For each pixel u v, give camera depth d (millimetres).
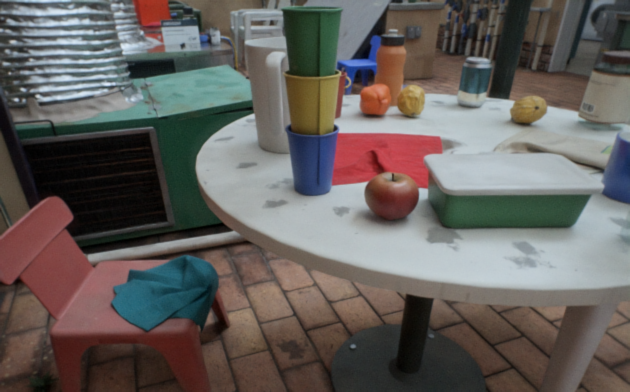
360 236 549
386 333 1337
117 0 2424
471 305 1479
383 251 519
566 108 3741
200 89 1903
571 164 589
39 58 1494
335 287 1563
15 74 1476
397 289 495
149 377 1208
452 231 561
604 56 893
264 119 780
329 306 1472
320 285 1572
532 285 465
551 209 549
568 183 538
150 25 3554
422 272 482
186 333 1001
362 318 1420
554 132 925
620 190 629
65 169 1602
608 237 549
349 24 4688
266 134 796
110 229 1744
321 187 643
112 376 1210
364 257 508
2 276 895
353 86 4476
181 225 1860
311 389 1175
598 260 504
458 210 545
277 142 794
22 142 1474
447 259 505
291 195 652
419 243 535
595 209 616
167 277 1145
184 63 2472
